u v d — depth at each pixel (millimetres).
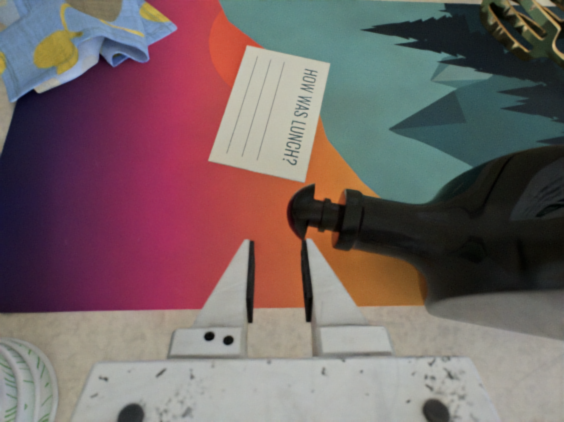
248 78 308
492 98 317
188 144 282
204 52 317
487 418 89
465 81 323
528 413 227
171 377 97
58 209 256
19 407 180
